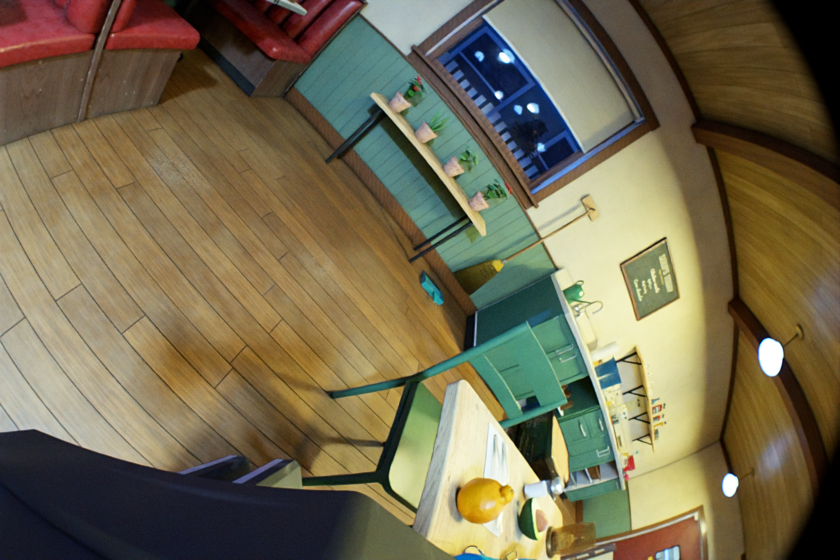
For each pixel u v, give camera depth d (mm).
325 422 1175
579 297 1868
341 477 765
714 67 506
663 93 1054
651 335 1945
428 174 2218
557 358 1933
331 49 1938
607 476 2384
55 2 482
